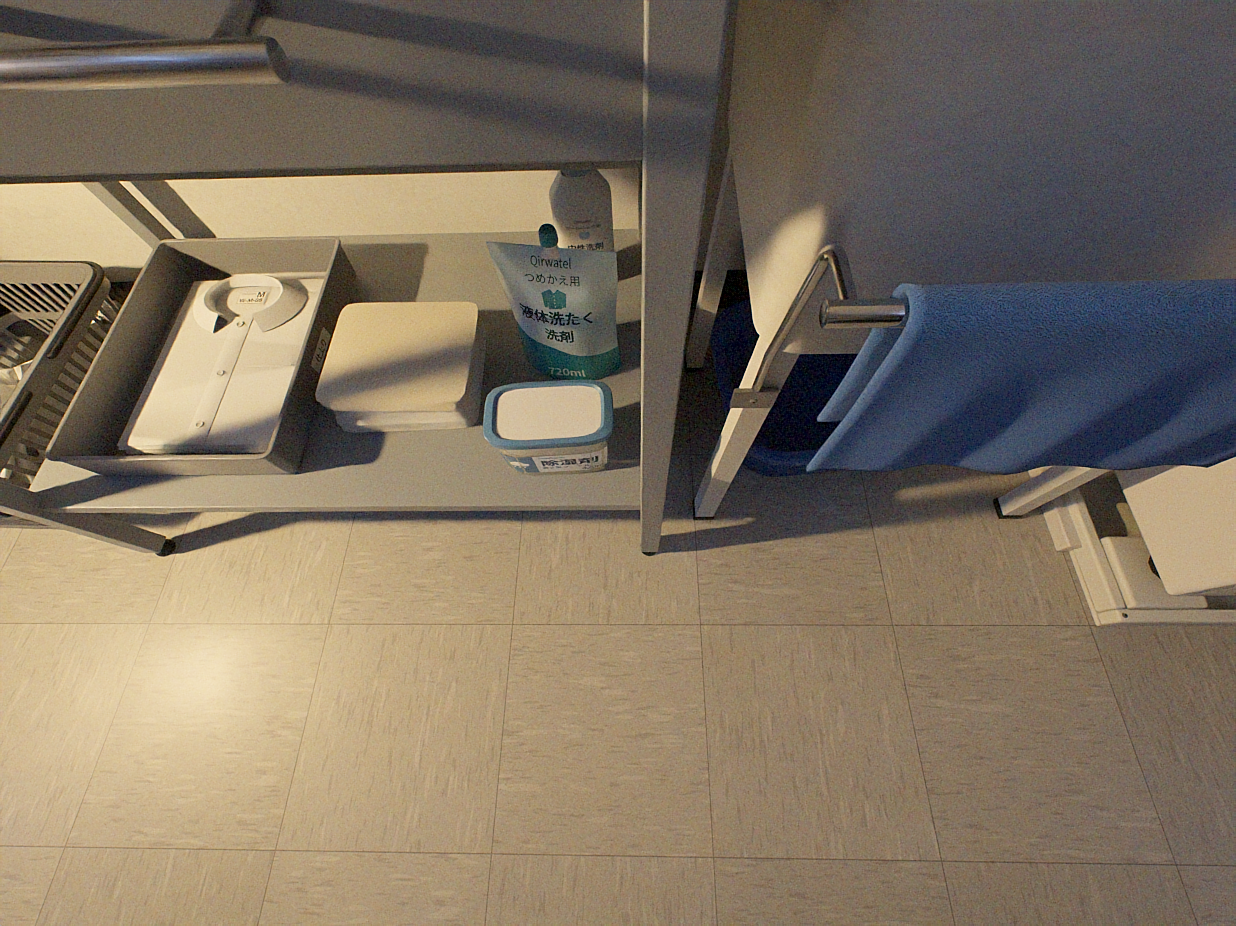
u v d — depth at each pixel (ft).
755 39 1.347
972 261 1.123
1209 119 0.828
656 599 2.797
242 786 2.486
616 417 2.427
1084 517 2.757
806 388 3.315
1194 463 1.426
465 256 2.897
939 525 2.920
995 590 2.760
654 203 0.830
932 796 2.381
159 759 2.547
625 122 0.733
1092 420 1.172
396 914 2.261
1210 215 1.005
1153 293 0.882
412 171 0.871
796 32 0.965
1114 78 0.771
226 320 2.638
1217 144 0.868
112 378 2.433
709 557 2.885
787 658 2.650
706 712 2.557
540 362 2.450
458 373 2.264
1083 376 1.046
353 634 2.770
